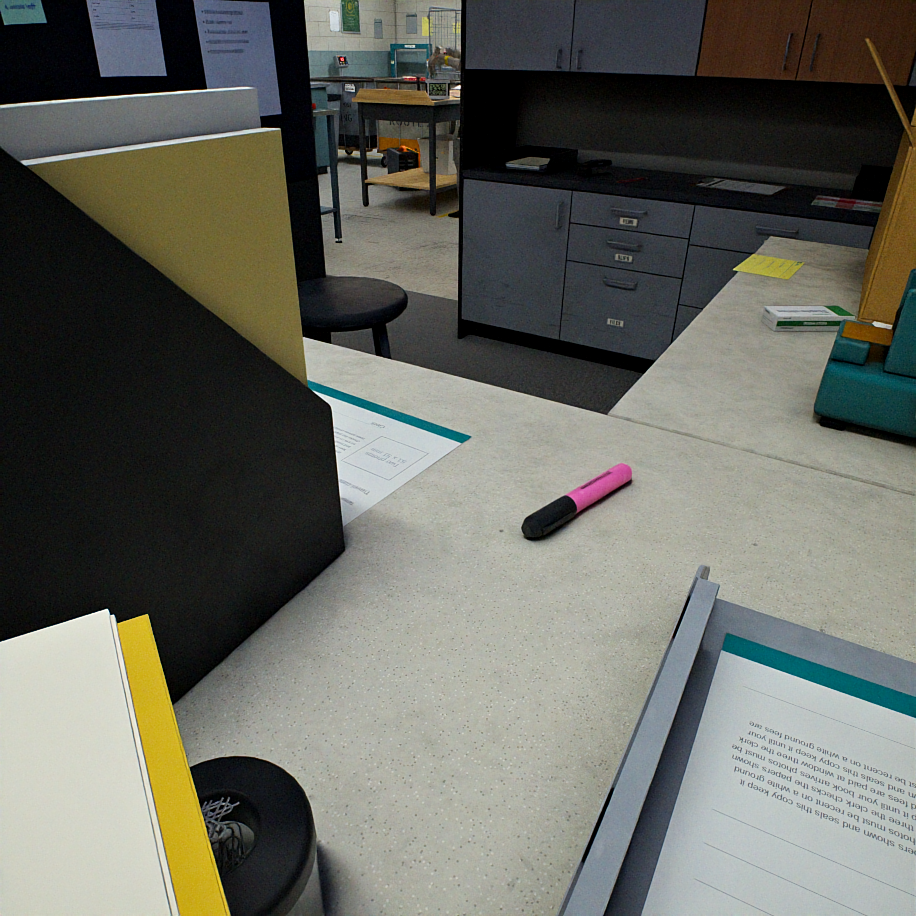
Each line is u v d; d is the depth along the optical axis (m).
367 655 0.391
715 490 0.540
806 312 0.853
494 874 0.286
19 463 0.252
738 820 0.297
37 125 0.243
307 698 0.364
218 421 0.335
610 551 0.474
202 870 0.104
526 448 0.595
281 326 0.366
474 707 0.360
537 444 0.601
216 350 0.323
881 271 0.851
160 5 1.329
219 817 0.240
